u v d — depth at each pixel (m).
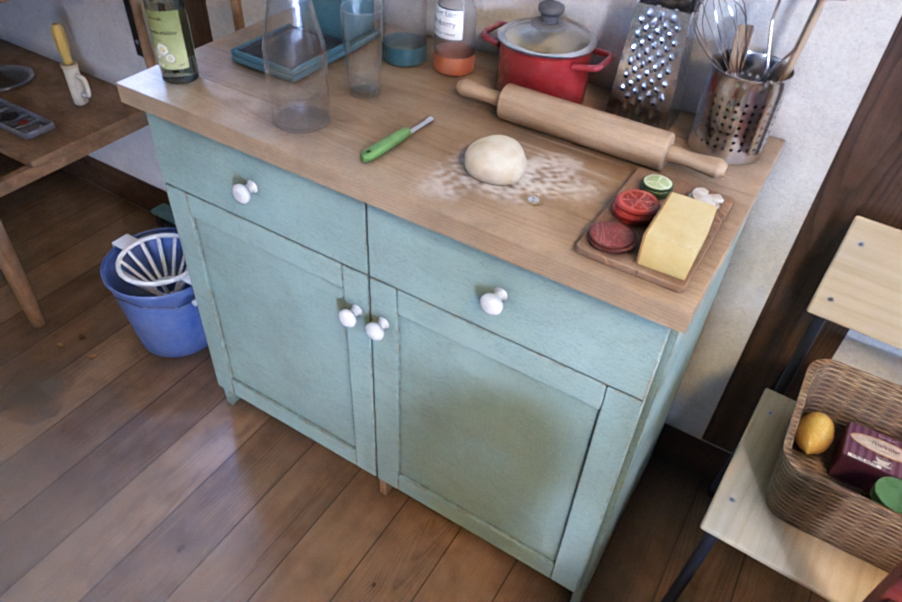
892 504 1.030
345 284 1.214
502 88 1.191
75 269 2.164
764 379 1.443
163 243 1.939
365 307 1.221
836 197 1.164
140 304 1.743
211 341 1.617
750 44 1.104
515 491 1.310
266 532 1.552
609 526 1.305
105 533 1.534
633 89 1.126
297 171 1.073
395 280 1.135
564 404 1.098
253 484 1.639
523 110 1.110
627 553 1.554
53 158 1.808
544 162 1.069
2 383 1.825
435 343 1.186
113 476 1.638
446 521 1.591
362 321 1.250
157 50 1.163
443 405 1.277
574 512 1.233
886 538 1.016
